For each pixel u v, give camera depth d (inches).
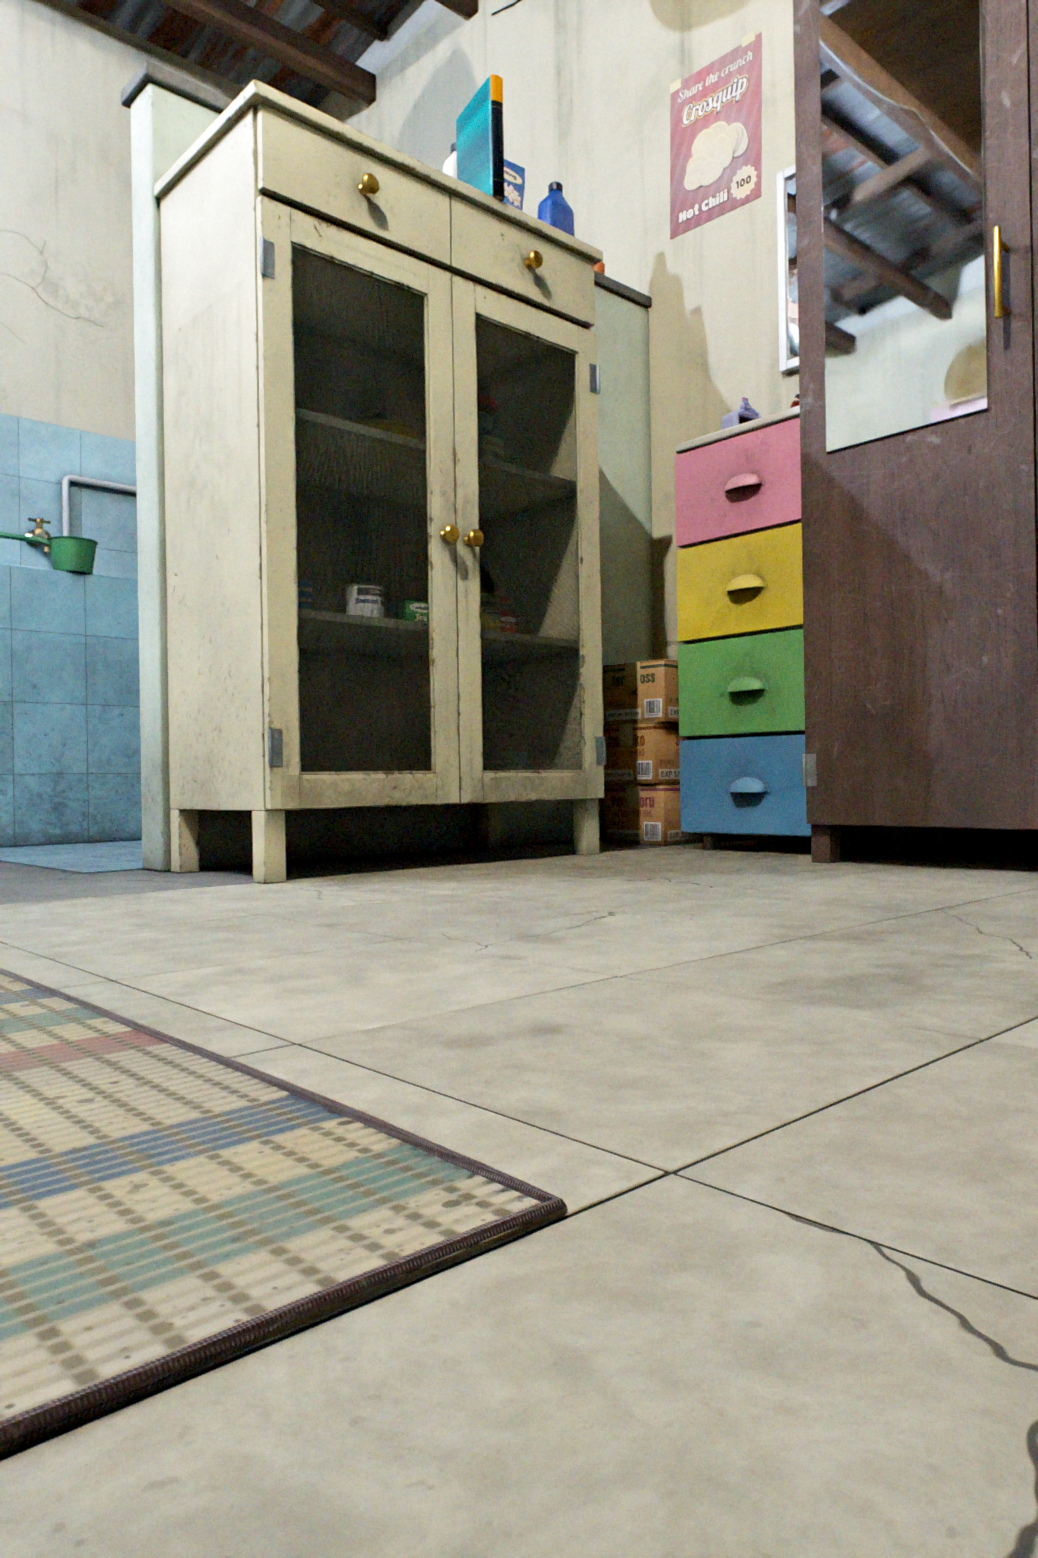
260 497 66.36
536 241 82.43
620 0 117.88
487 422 87.60
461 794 76.46
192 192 72.78
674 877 66.27
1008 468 64.42
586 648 85.77
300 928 45.68
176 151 77.91
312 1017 28.23
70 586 115.87
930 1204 15.29
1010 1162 16.88
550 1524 8.84
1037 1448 9.72
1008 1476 9.34
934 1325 11.92
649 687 98.62
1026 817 63.85
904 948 37.82
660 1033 25.84
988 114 65.09
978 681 65.94
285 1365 11.33
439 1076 22.37
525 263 81.45
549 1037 25.62
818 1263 13.48
